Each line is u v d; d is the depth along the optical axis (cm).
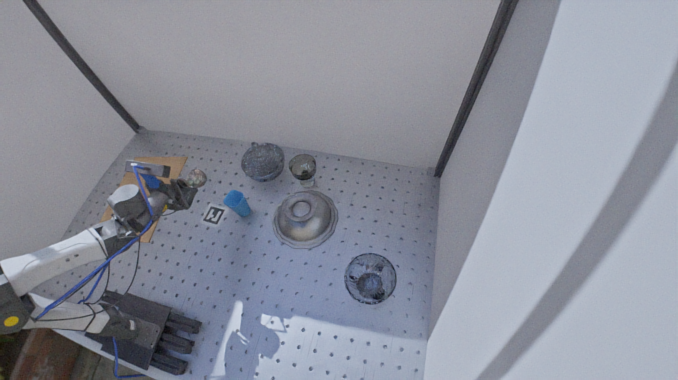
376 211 94.3
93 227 47.2
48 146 72.3
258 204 93.7
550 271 26.8
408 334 74.7
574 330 21.2
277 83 78.4
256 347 70.8
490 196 48.4
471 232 55.7
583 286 21.4
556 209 27.6
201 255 83.2
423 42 59.6
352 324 75.5
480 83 63.5
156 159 102.0
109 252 48.2
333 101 81.7
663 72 15.1
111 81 84.5
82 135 84.5
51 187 76.0
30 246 70.6
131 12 59.1
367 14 55.8
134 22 62.0
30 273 34.5
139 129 107.8
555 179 28.6
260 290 78.9
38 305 37.6
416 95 74.2
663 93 15.1
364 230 90.5
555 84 30.5
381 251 87.0
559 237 26.3
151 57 73.4
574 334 21.1
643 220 16.3
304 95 81.3
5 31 49.2
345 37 61.9
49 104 69.3
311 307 77.3
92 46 69.9
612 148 20.2
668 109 14.7
